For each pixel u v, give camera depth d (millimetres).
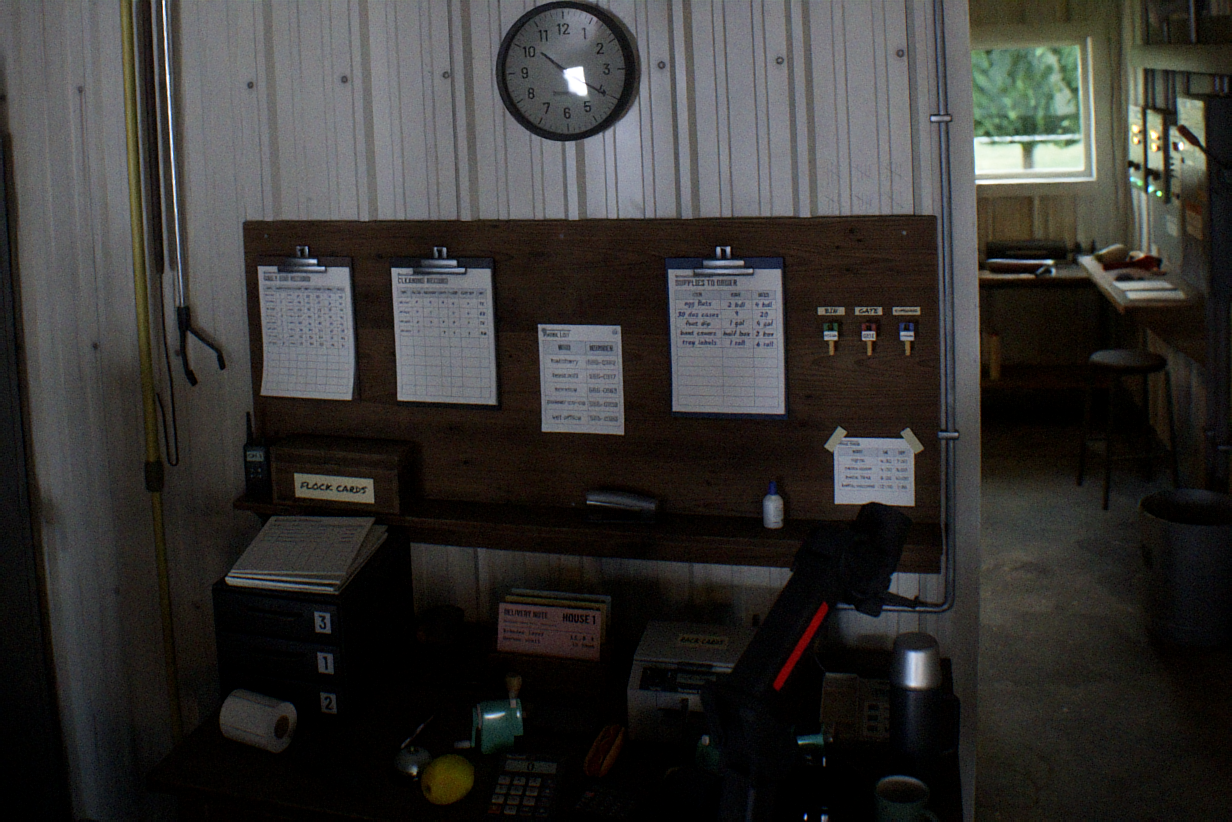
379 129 2653
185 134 2796
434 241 2579
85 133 2887
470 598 2611
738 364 2375
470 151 2576
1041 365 6232
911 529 2253
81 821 2934
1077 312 6256
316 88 2697
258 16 2716
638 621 2497
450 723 2145
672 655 2081
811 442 2348
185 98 2797
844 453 2327
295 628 2163
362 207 2648
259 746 2046
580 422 2486
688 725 1932
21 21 2939
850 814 1691
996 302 6395
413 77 2626
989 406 6391
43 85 2919
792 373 2357
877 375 2307
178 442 2827
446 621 2362
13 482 2853
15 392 2885
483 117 2580
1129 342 6122
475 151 2585
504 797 1875
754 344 2365
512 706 2042
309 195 2707
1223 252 3891
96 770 2931
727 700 1387
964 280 2268
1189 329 4431
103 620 2906
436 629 2437
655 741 2022
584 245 2481
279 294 2679
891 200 2328
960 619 2275
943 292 2280
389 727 2138
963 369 2270
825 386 2338
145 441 2775
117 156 2860
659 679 2032
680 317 2409
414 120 2627
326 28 2682
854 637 2358
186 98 2798
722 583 2442
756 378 2364
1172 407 4767
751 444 2384
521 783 1909
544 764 1952
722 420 2401
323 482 2550
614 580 2512
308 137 2705
